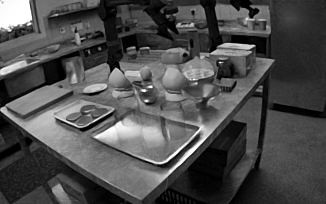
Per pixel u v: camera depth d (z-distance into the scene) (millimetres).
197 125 718
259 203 1364
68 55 2916
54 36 2978
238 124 1492
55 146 730
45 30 2846
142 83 1179
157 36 3066
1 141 2111
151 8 1026
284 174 1559
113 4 1136
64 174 1366
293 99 2243
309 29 1828
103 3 1147
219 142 1344
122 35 3103
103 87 1158
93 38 3032
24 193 1664
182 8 3345
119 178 565
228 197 1229
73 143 738
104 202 1310
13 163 2077
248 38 2953
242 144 1483
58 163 2051
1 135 2150
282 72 2208
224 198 1228
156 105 928
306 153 1710
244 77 1094
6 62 2491
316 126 2031
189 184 1384
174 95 935
